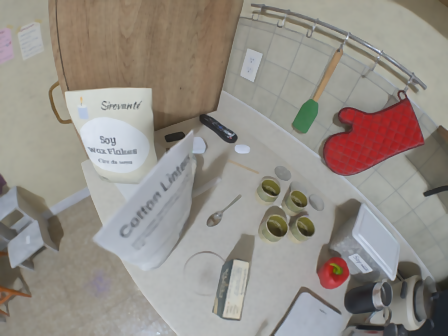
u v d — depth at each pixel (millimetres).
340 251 368
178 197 238
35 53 362
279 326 261
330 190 526
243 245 383
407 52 192
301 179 579
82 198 1177
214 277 320
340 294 319
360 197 446
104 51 288
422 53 159
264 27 430
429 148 235
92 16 203
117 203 377
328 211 505
